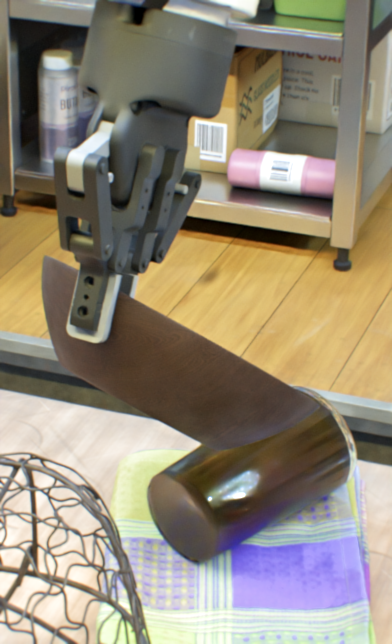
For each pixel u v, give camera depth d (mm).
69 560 1058
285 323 2506
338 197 2623
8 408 1238
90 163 782
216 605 999
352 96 2542
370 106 3006
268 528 1077
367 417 2280
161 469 1125
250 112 2854
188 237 2801
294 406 875
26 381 2499
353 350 2429
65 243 816
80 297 834
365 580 1035
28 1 2669
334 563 1036
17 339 2434
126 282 852
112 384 864
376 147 2956
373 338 2466
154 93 802
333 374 2358
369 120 3019
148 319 835
